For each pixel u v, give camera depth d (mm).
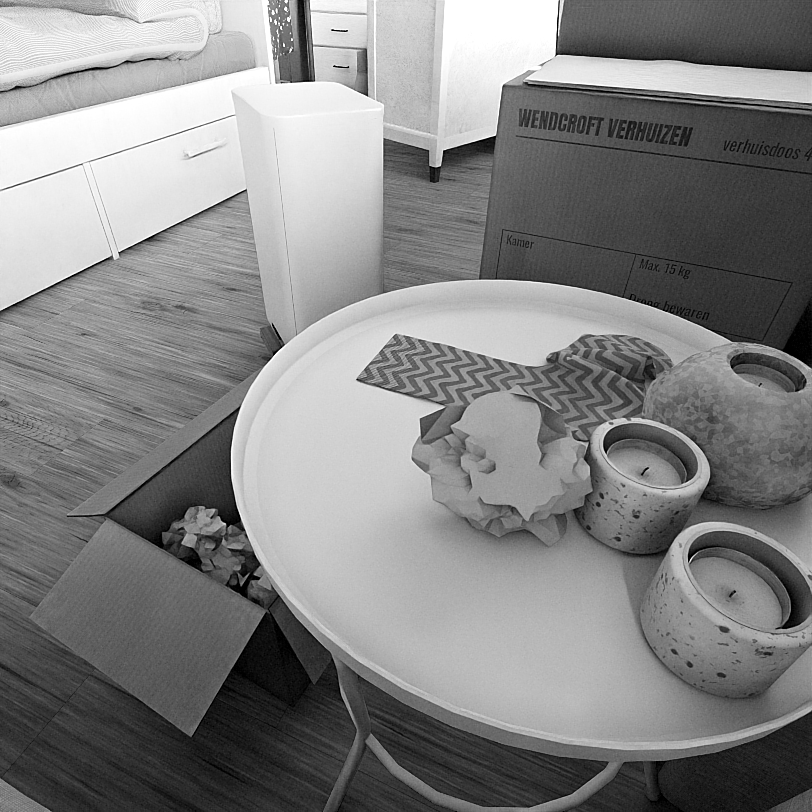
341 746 712
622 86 732
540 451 317
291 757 702
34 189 1518
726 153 710
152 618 612
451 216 2187
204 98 1996
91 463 1098
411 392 468
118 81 1703
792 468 335
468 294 589
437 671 287
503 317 574
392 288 1702
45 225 1573
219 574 783
